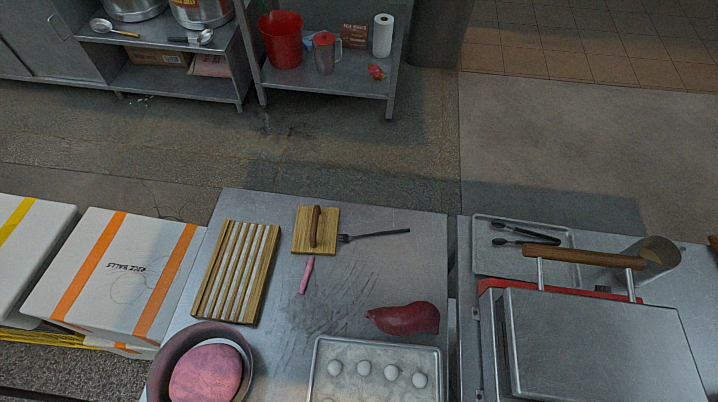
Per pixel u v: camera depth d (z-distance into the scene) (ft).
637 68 8.678
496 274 3.101
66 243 3.914
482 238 3.343
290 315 2.961
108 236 3.963
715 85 8.390
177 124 7.516
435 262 3.222
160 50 7.513
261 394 2.656
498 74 8.500
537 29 9.461
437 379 2.707
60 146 7.160
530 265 3.209
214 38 6.547
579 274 3.113
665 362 2.236
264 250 3.166
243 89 7.381
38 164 6.919
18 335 4.811
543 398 2.133
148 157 7.048
